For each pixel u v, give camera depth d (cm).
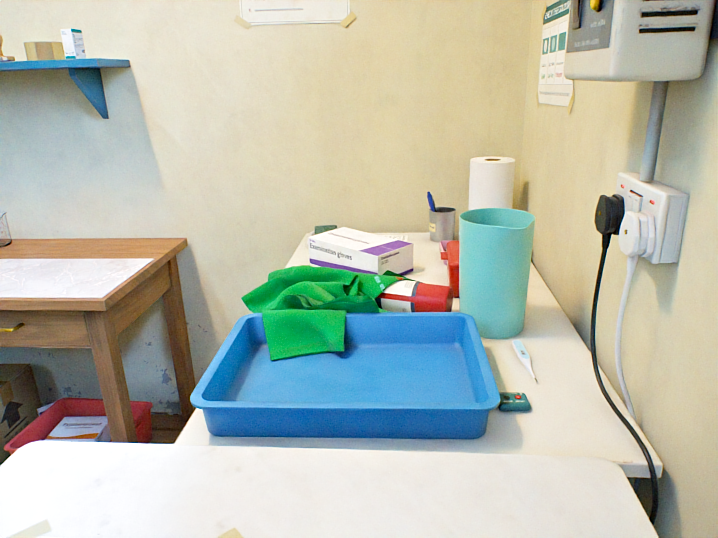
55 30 154.1
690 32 56.2
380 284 105.2
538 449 67.6
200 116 158.7
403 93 151.8
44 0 151.7
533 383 81.8
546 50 126.4
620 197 73.8
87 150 165.0
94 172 167.2
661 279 69.5
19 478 56.7
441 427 68.8
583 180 100.3
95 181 168.1
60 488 55.1
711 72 58.1
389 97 152.5
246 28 149.4
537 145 135.8
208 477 55.9
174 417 187.3
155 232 172.1
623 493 52.0
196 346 184.7
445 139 155.0
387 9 145.1
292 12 147.1
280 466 57.2
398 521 49.7
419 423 68.8
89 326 129.6
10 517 51.6
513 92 149.3
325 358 90.1
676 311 65.6
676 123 65.6
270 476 55.8
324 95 153.8
